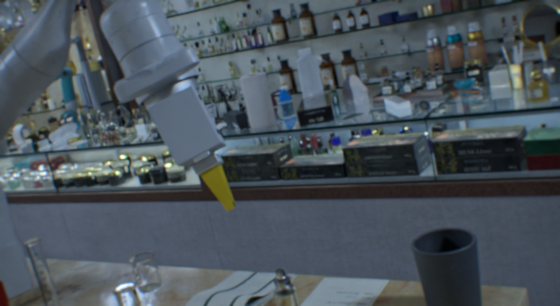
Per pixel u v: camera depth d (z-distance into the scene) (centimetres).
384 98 245.3
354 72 359.7
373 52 372.4
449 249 82.4
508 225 207.5
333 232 244.8
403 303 85.1
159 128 65.8
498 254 212.4
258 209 261.0
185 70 65.4
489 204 208.7
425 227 223.5
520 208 203.7
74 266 128.2
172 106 65.9
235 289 99.2
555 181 194.8
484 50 319.0
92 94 420.4
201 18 429.6
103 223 316.4
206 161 67.0
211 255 283.4
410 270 232.1
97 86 431.0
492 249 212.9
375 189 228.8
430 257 75.9
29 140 355.6
